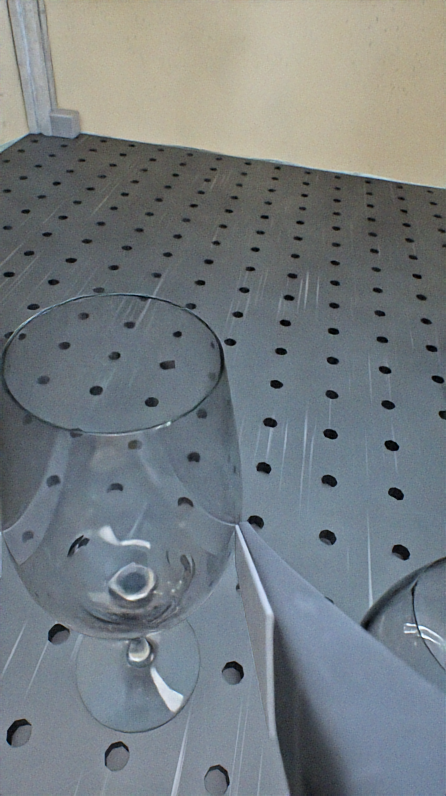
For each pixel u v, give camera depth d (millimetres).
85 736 260
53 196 711
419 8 718
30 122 872
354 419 443
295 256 654
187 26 782
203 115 863
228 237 668
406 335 541
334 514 370
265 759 259
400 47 753
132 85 844
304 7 744
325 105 818
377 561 346
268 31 764
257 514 364
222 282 586
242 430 422
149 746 259
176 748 259
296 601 87
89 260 595
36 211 673
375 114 819
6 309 513
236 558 155
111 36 804
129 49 810
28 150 825
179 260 614
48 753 253
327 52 772
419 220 760
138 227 666
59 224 653
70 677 278
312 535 356
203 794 247
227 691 280
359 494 385
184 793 246
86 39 816
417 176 864
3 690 271
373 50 759
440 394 477
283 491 381
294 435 423
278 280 600
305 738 58
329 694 57
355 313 563
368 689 58
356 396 464
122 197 728
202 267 606
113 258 603
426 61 757
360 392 469
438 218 772
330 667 63
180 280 581
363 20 736
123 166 812
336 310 564
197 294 563
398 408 458
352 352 512
